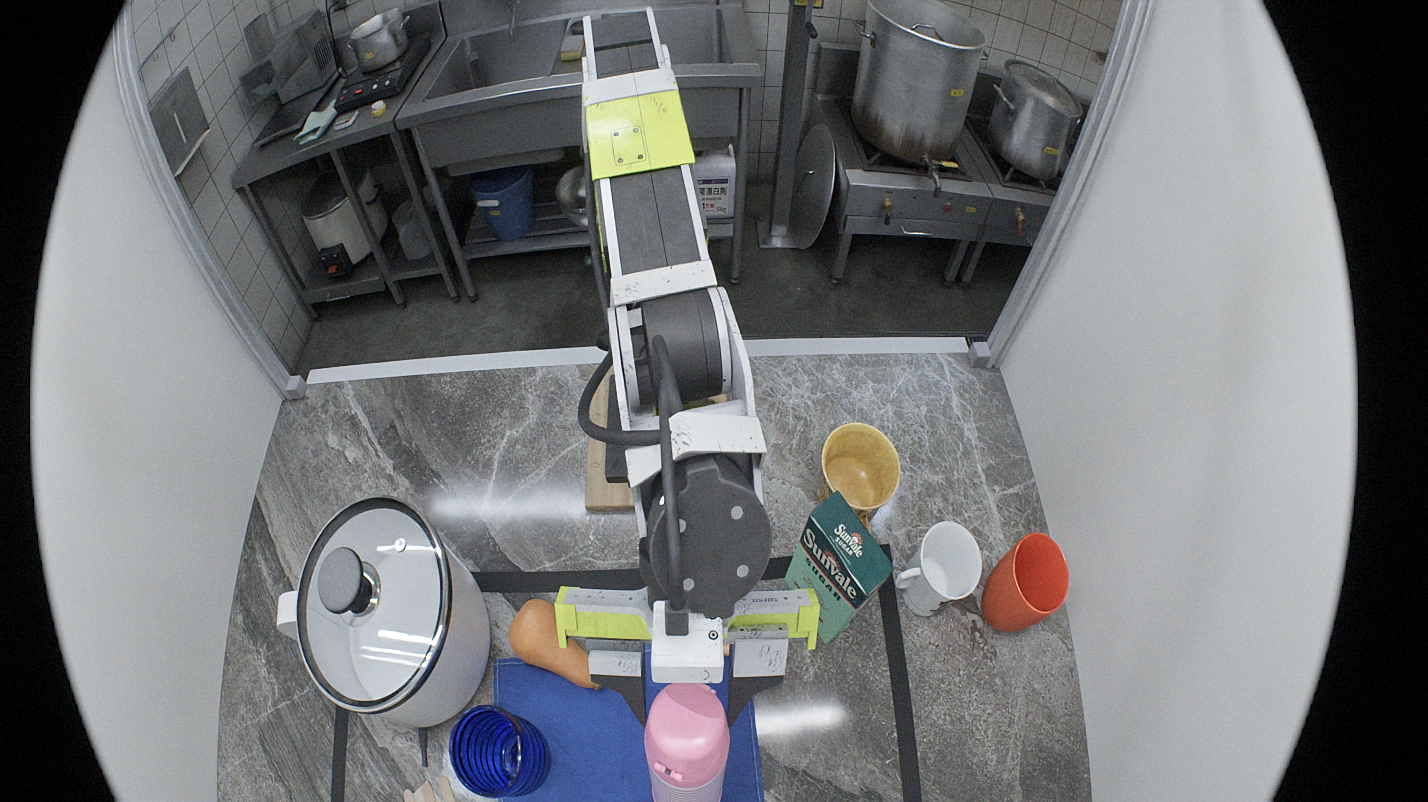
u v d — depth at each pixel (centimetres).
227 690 52.5
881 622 61.7
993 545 65.8
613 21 38.6
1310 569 16.9
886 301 207.1
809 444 74.0
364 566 46.4
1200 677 32.0
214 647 53.0
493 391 78.7
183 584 48.3
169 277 47.0
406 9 160.9
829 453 66.5
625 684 35.6
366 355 196.8
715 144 168.2
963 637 60.0
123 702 27.9
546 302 207.5
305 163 190.4
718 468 24.8
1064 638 58.4
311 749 51.1
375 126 140.8
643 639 36.1
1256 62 17.5
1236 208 27.5
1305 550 18.2
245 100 138.5
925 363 80.8
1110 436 52.6
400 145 151.4
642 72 36.4
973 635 60.0
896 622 61.6
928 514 68.5
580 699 57.6
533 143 156.7
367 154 209.6
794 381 79.2
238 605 59.6
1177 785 30.8
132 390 39.8
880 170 175.5
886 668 58.9
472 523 68.3
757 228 225.9
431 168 160.5
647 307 29.8
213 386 59.1
